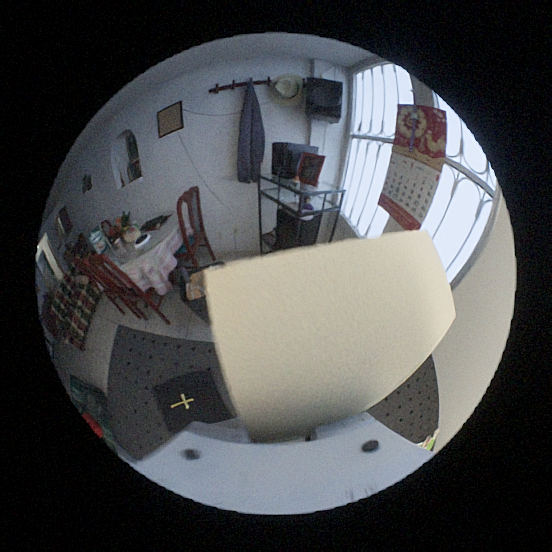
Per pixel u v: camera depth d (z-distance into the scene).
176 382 0.249
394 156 0.440
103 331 0.938
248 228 1.617
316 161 0.707
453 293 0.229
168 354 0.303
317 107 0.526
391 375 0.053
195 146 0.878
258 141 0.861
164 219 1.068
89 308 0.913
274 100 0.626
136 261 0.747
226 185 1.226
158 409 0.190
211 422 0.194
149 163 0.851
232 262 1.823
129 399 0.167
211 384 0.264
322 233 1.633
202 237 1.470
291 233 1.095
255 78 0.427
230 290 0.066
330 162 1.035
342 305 0.066
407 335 0.061
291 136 0.909
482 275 0.105
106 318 1.072
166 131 0.659
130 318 1.174
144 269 0.800
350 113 0.610
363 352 0.059
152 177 0.979
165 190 1.134
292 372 0.055
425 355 0.056
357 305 0.066
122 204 1.066
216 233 1.624
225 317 0.062
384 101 0.255
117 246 0.883
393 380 0.052
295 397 0.051
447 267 0.303
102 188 0.754
